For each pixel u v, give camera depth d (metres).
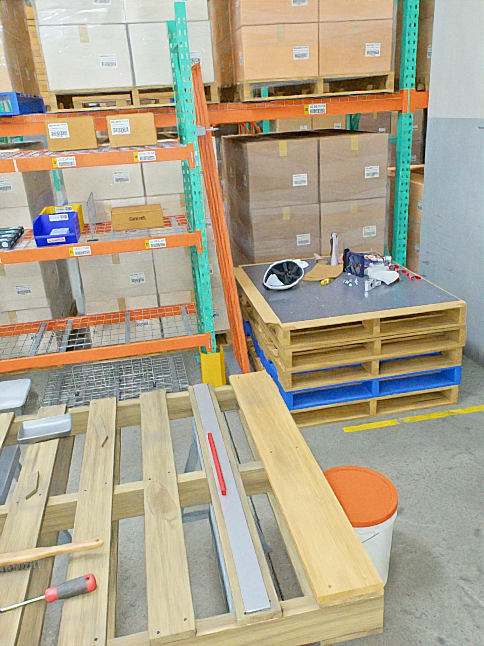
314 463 1.535
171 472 1.567
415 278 3.434
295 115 3.758
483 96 3.262
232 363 3.873
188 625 1.107
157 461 1.619
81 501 1.475
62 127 3.081
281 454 1.583
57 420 1.851
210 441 1.656
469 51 3.343
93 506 1.453
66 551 1.268
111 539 1.491
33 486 1.528
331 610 1.155
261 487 1.616
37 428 1.823
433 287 3.258
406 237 4.232
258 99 3.606
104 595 1.187
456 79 3.504
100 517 1.413
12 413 1.933
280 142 3.743
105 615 1.141
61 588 1.179
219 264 3.650
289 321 2.892
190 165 2.949
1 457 1.881
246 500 1.438
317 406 3.038
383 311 2.955
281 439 1.652
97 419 1.837
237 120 3.695
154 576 1.226
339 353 3.044
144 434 1.757
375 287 3.320
